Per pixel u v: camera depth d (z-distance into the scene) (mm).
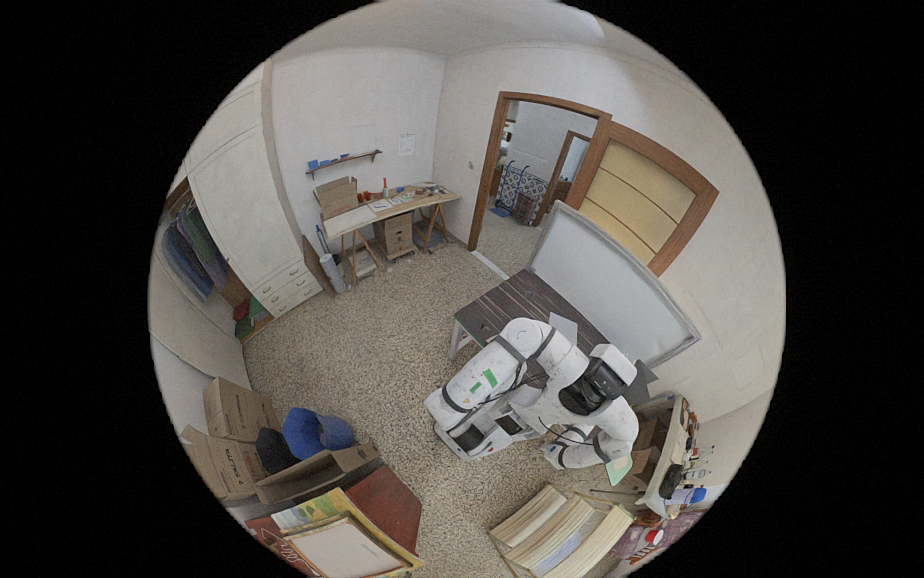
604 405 330
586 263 967
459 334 1185
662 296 633
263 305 1173
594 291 1006
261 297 1114
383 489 617
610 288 904
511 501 867
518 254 2701
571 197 1118
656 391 1111
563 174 4516
